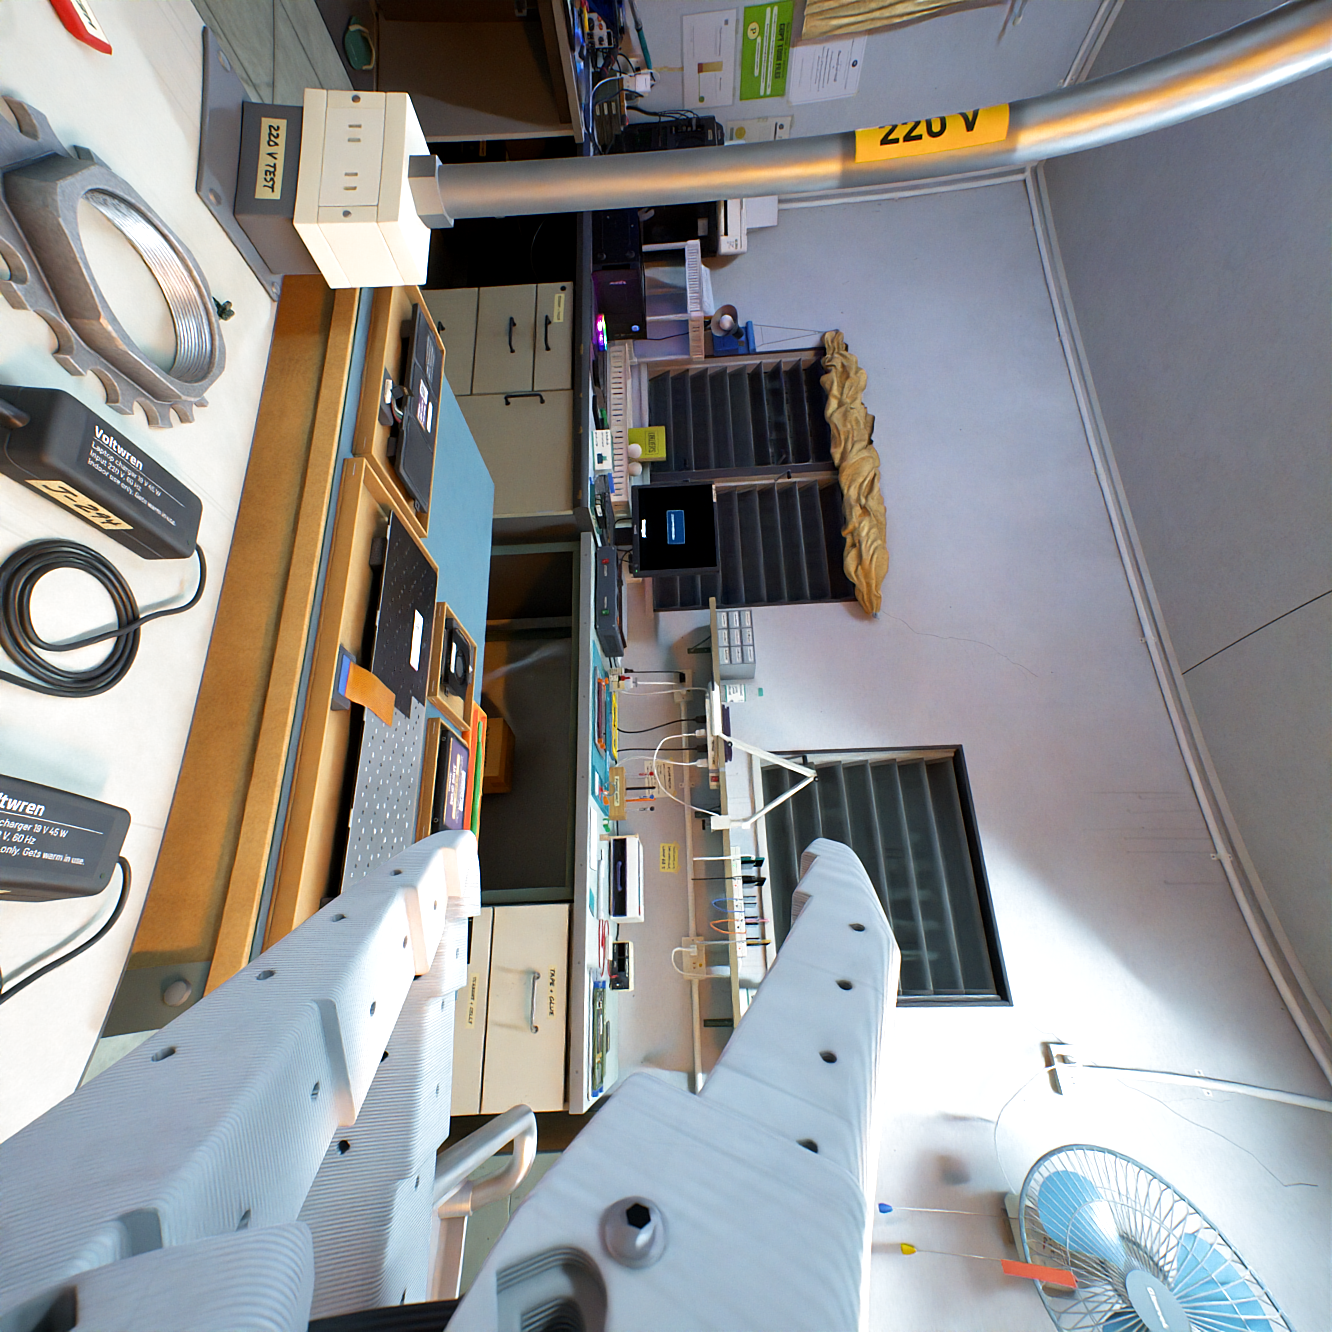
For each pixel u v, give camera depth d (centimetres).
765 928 242.7
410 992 10.7
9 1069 37.7
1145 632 272.3
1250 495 234.3
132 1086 7.2
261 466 58.0
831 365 313.9
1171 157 276.4
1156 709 263.4
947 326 331.6
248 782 48.7
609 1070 213.1
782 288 345.7
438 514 78.9
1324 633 213.6
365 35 279.0
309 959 8.6
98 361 42.0
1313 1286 212.7
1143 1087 224.1
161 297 48.0
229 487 52.4
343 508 56.5
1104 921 239.6
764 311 341.3
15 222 39.6
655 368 337.4
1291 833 228.2
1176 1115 222.0
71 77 45.9
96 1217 6.1
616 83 296.7
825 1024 7.6
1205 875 243.3
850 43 312.5
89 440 38.0
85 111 46.1
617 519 293.4
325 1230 9.8
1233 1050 227.1
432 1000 10.8
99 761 40.8
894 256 348.4
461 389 243.7
